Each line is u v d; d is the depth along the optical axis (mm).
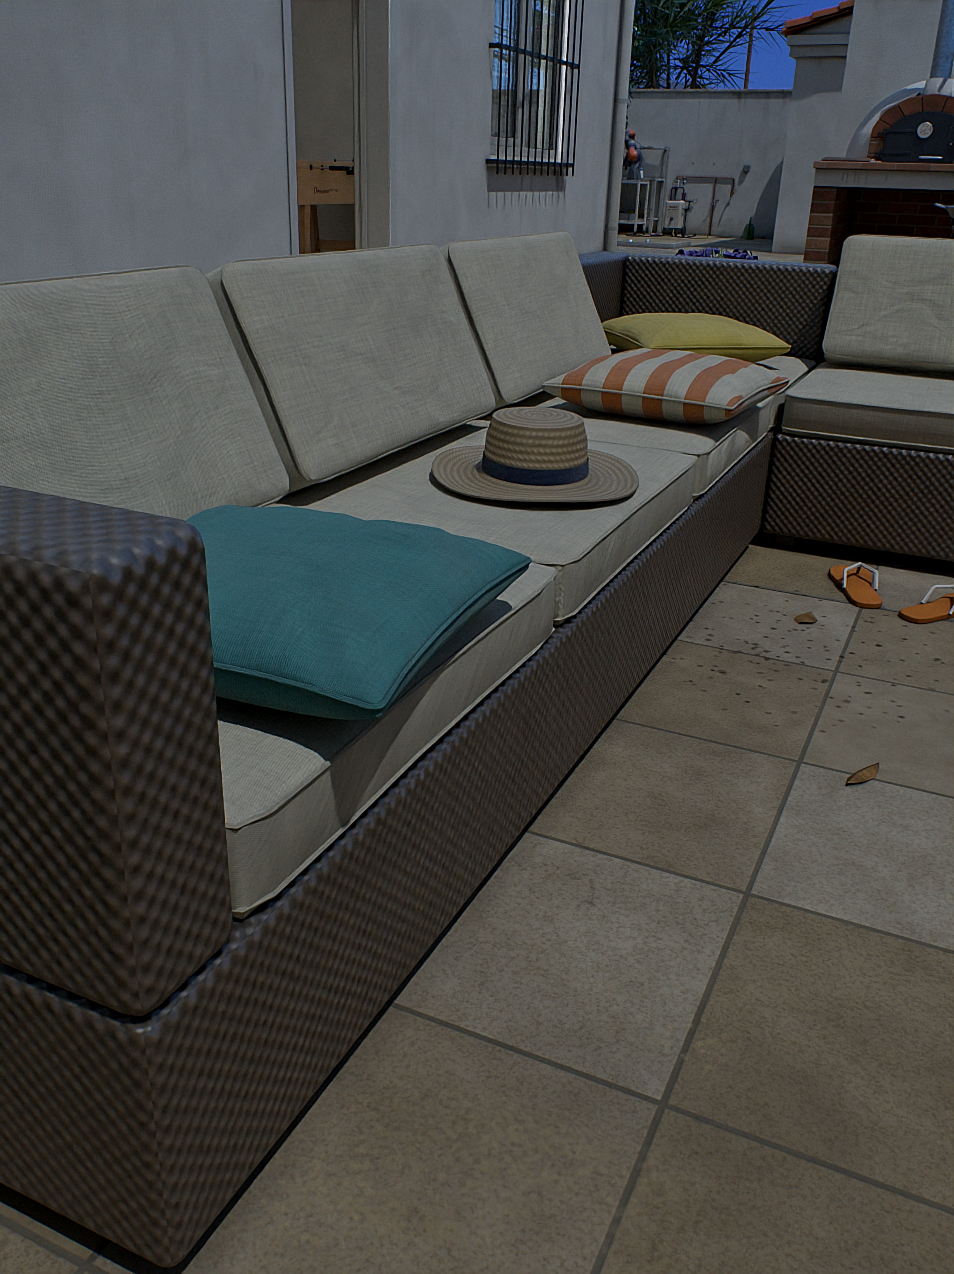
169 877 773
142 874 745
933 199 7181
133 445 1315
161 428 1361
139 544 691
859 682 2079
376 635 962
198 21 4089
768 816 1632
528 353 2329
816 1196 1023
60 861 752
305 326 1667
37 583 664
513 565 1218
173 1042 817
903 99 6562
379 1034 1198
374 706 896
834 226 6871
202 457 1413
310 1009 1013
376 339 1828
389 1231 977
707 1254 964
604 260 3199
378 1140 1068
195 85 4139
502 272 2307
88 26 3632
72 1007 815
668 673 2092
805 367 3052
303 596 995
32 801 742
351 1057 1166
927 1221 1001
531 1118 1098
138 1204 866
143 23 3846
